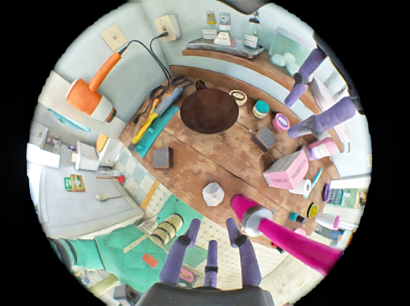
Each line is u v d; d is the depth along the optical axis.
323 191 0.173
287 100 0.078
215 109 0.310
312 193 0.199
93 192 0.660
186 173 0.286
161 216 0.917
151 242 0.320
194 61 0.273
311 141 0.212
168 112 0.332
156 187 1.166
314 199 0.190
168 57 0.287
